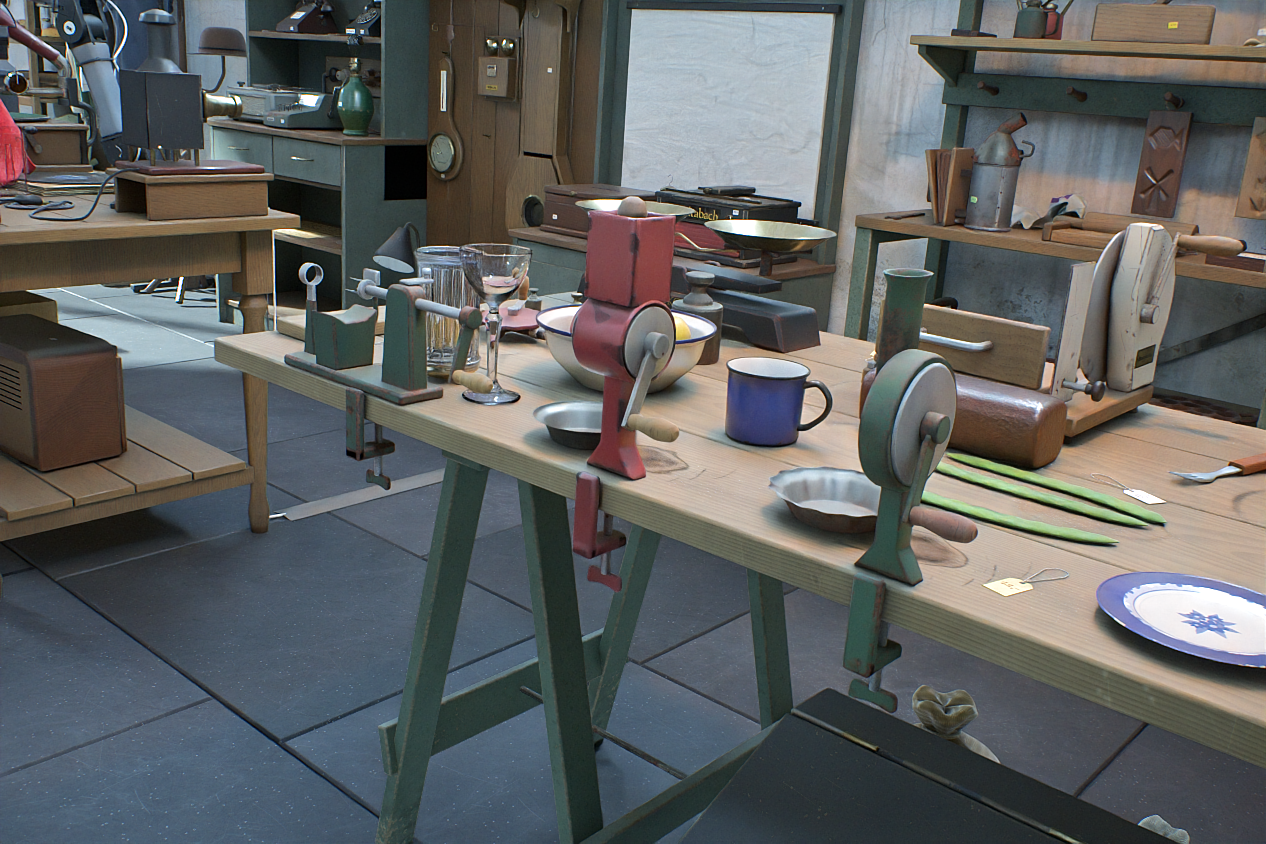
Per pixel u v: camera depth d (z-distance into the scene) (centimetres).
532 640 238.5
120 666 218.1
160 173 237.8
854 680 93.6
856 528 96.4
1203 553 97.9
